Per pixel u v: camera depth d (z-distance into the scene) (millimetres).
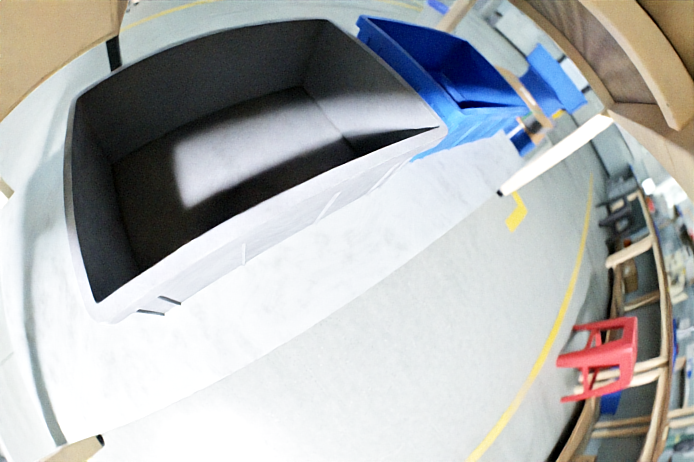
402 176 576
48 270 226
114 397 227
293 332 391
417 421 576
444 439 576
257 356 358
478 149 745
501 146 826
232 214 415
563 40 432
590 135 542
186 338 326
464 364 684
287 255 430
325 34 427
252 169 454
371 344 617
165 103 348
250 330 368
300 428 485
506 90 679
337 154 530
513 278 882
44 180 251
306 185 254
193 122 441
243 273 394
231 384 473
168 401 274
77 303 250
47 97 376
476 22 2929
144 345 292
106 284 183
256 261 408
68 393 167
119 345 270
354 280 455
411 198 563
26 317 155
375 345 619
